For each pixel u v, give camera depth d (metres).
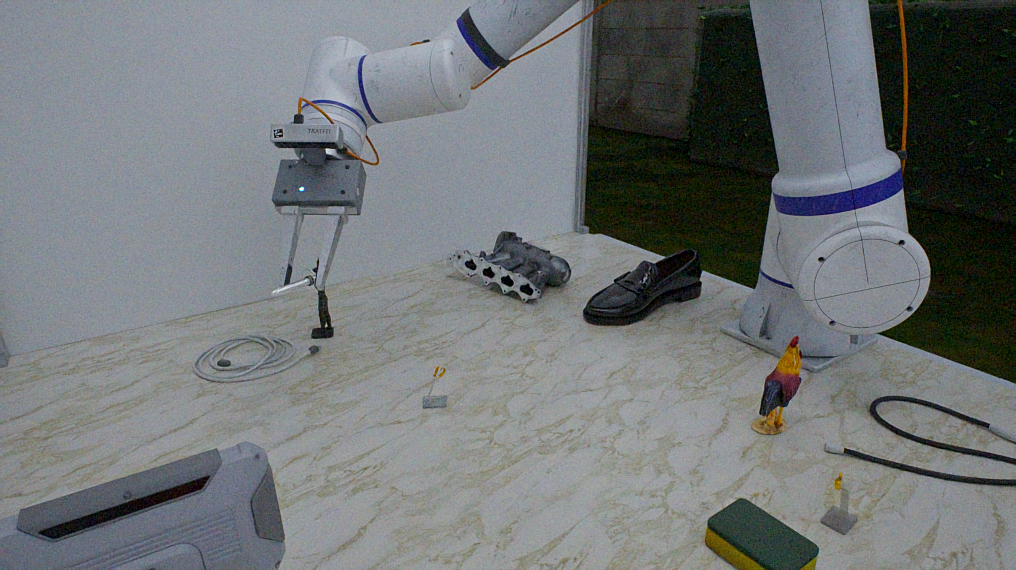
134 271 1.163
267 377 1.025
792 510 0.738
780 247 0.980
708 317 1.228
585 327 1.190
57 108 1.026
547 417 0.916
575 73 1.588
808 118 0.800
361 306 1.284
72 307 1.125
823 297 0.849
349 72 0.913
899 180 0.819
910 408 0.934
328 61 0.935
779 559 0.629
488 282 1.346
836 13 0.747
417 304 1.292
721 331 1.168
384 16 1.275
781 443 0.856
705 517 0.728
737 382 1.003
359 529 0.713
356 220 1.378
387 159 1.374
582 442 0.860
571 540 0.696
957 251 3.766
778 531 0.664
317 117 0.890
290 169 0.888
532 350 1.106
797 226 0.861
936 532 0.706
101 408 0.944
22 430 0.893
